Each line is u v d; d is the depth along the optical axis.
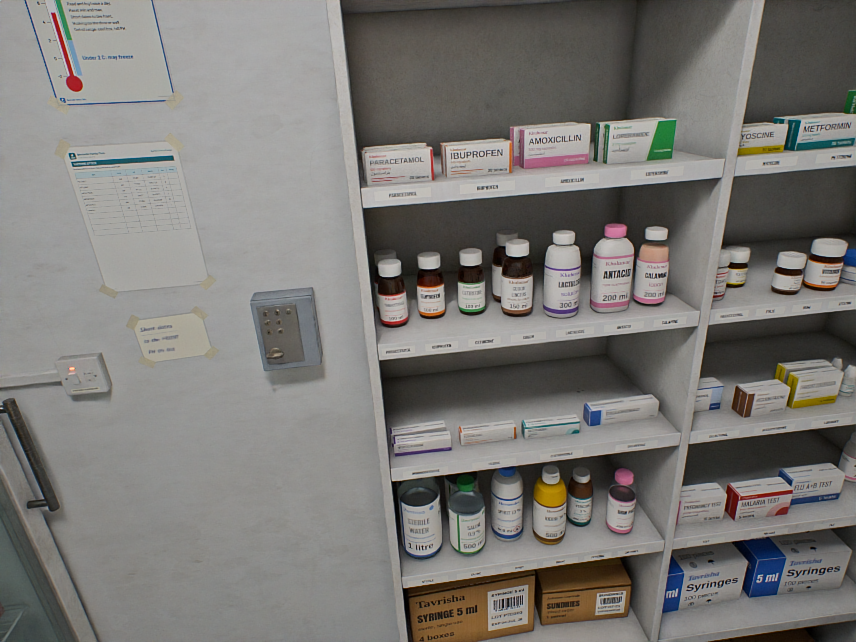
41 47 0.998
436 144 1.139
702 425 1.100
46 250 1.137
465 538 1.157
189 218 1.145
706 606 1.401
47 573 1.351
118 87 1.036
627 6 1.082
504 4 1.037
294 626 1.655
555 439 1.084
